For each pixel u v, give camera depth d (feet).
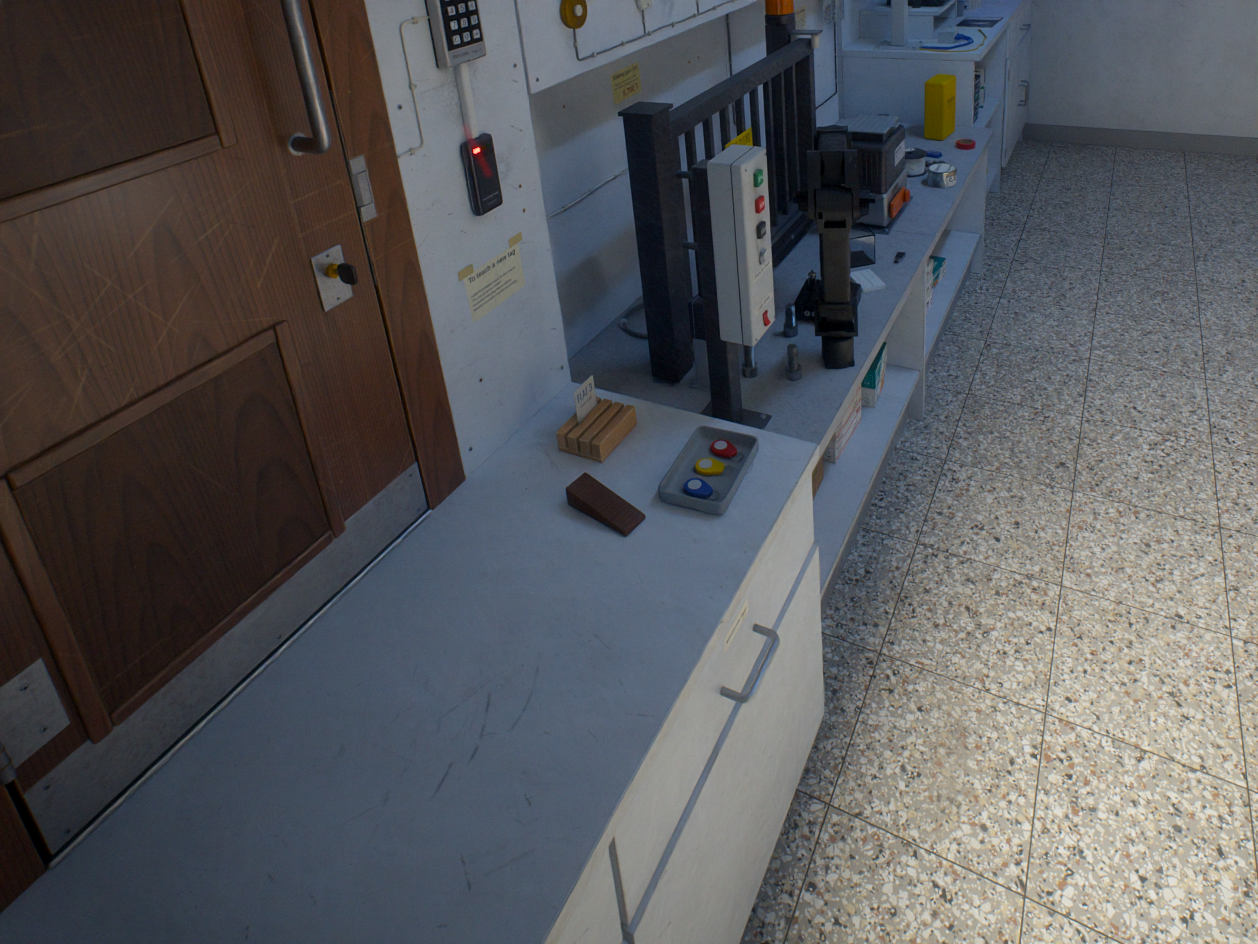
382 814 2.547
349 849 2.463
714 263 4.243
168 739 2.763
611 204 5.726
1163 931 3.839
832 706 4.942
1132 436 6.979
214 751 2.781
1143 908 3.923
